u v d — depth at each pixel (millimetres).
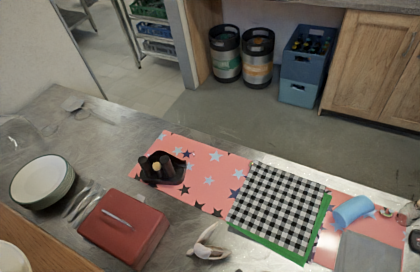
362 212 680
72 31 3727
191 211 784
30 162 907
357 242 659
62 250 569
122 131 1034
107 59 3138
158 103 2520
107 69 3001
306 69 1969
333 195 758
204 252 624
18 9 1085
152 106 2503
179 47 2248
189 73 2426
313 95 2107
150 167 824
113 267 708
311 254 664
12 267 449
